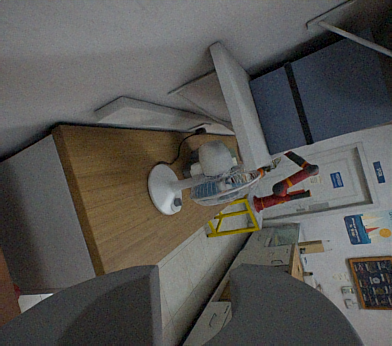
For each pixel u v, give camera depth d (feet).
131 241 2.221
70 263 2.071
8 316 1.303
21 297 3.787
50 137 1.939
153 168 2.754
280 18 1.363
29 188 2.175
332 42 1.954
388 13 1.736
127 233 2.203
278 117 1.900
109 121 1.981
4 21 0.858
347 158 12.424
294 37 1.656
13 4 0.804
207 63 1.663
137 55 1.309
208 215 3.787
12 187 2.295
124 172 2.373
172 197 2.816
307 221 13.403
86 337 0.192
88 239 1.919
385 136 11.334
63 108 1.697
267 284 0.231
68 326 0.168
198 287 8.309
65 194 1.962
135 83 1.643
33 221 2.225
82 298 0.211
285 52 1.870
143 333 0.278
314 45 1.903
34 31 0.938
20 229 2.344
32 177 2.129
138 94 1.848
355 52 1.627
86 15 0.933
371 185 11.816
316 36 1.747
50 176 2.014
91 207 1.933
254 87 1.945
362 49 1.609
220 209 4.275
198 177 2.619
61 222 2.041
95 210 1.960
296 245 10.630
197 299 8.067
